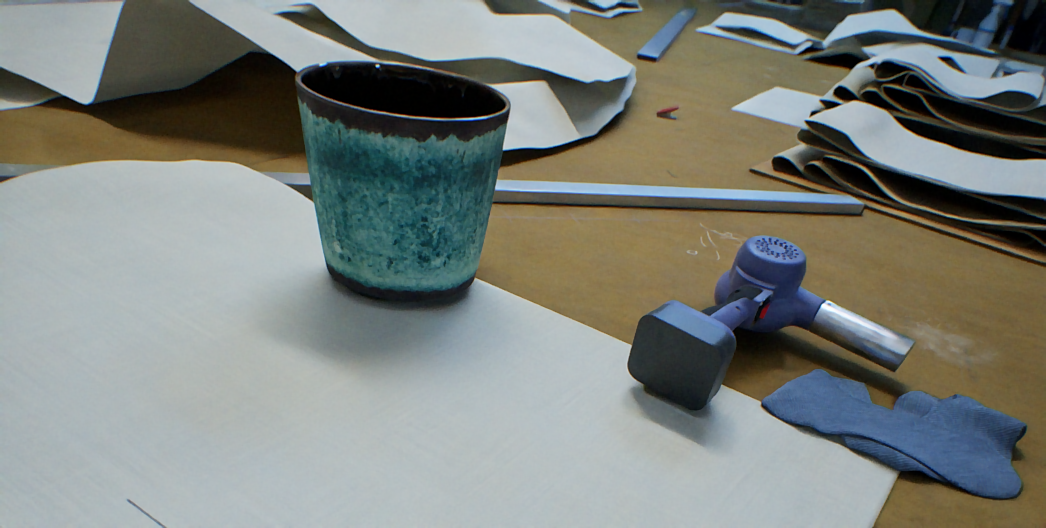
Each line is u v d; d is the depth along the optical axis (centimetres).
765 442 59.9
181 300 65.0
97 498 45.3
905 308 86.2
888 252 101.0
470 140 58.7
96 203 77.6
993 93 141.3
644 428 59.1
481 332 67.7
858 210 112.0
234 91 120.5
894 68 162.9
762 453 58.6
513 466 53.1
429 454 52.9
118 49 97.3
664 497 52.6
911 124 167.7
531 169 108.2
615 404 61.3
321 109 56.7
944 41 245.4
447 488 50.4
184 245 73.6
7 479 45.6
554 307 74.0
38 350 56.5
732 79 191.3
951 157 128.0
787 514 53.0
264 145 101.3
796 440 60.7
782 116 162.2
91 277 66.4
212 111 110.5
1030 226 107.0
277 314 65.6
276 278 70.8
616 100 140.3
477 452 53.9
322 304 68.0
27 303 61.7
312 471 49.8
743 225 101.4
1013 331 85.4
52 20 143.1
